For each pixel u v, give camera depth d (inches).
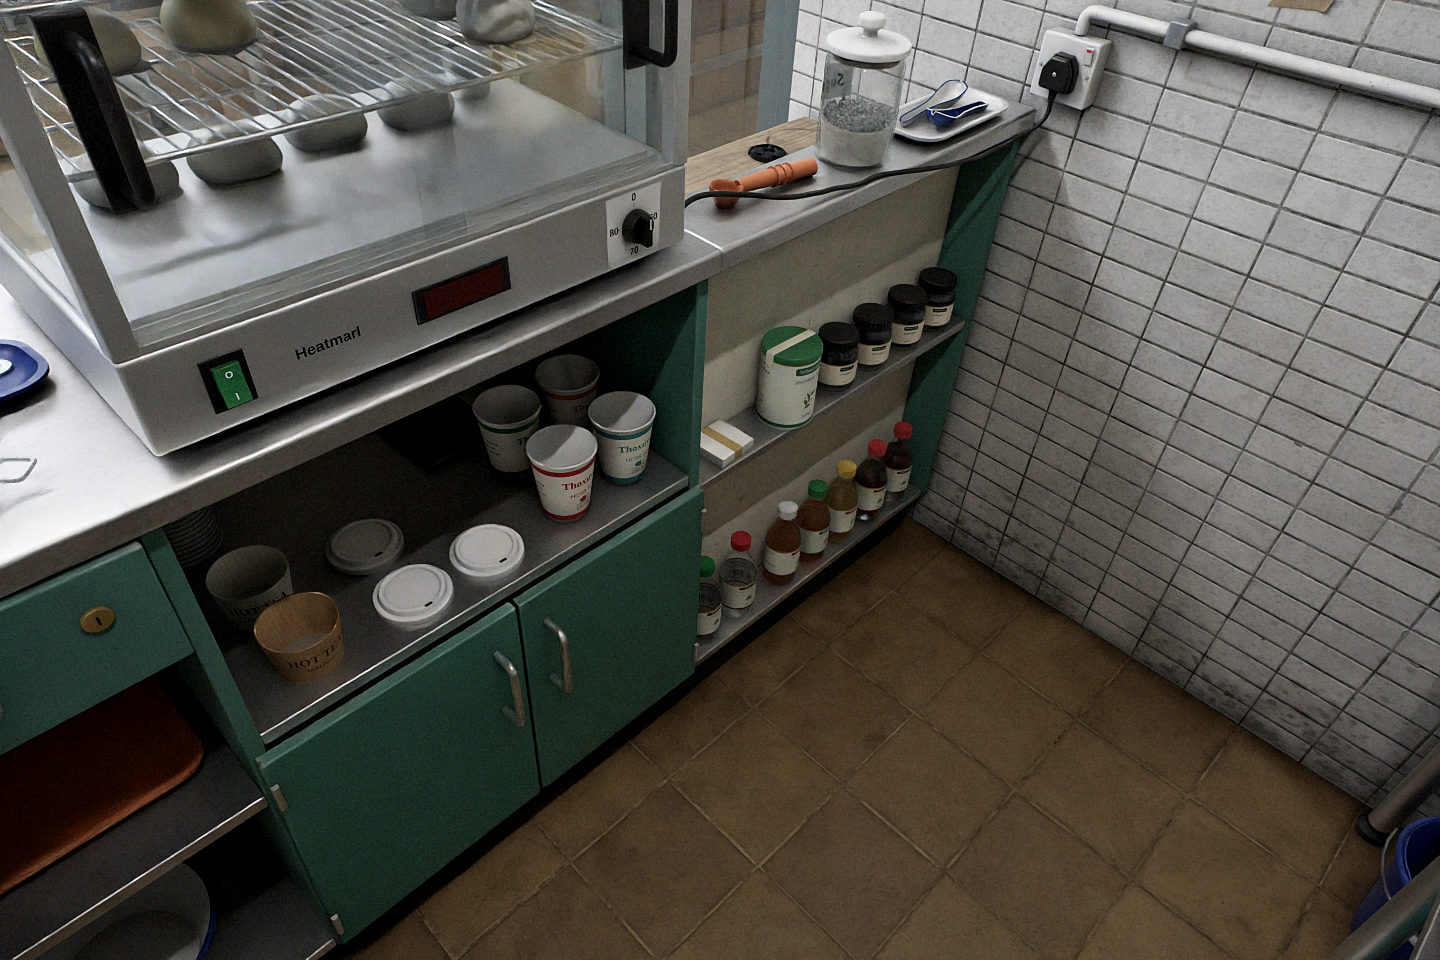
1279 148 49.34
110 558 28.82
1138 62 52.20
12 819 38.60
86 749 40.96
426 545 45.94
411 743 43.93
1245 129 50.02
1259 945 55.69
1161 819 61.17
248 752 37.79
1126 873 58.37
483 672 45.14
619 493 49.34
